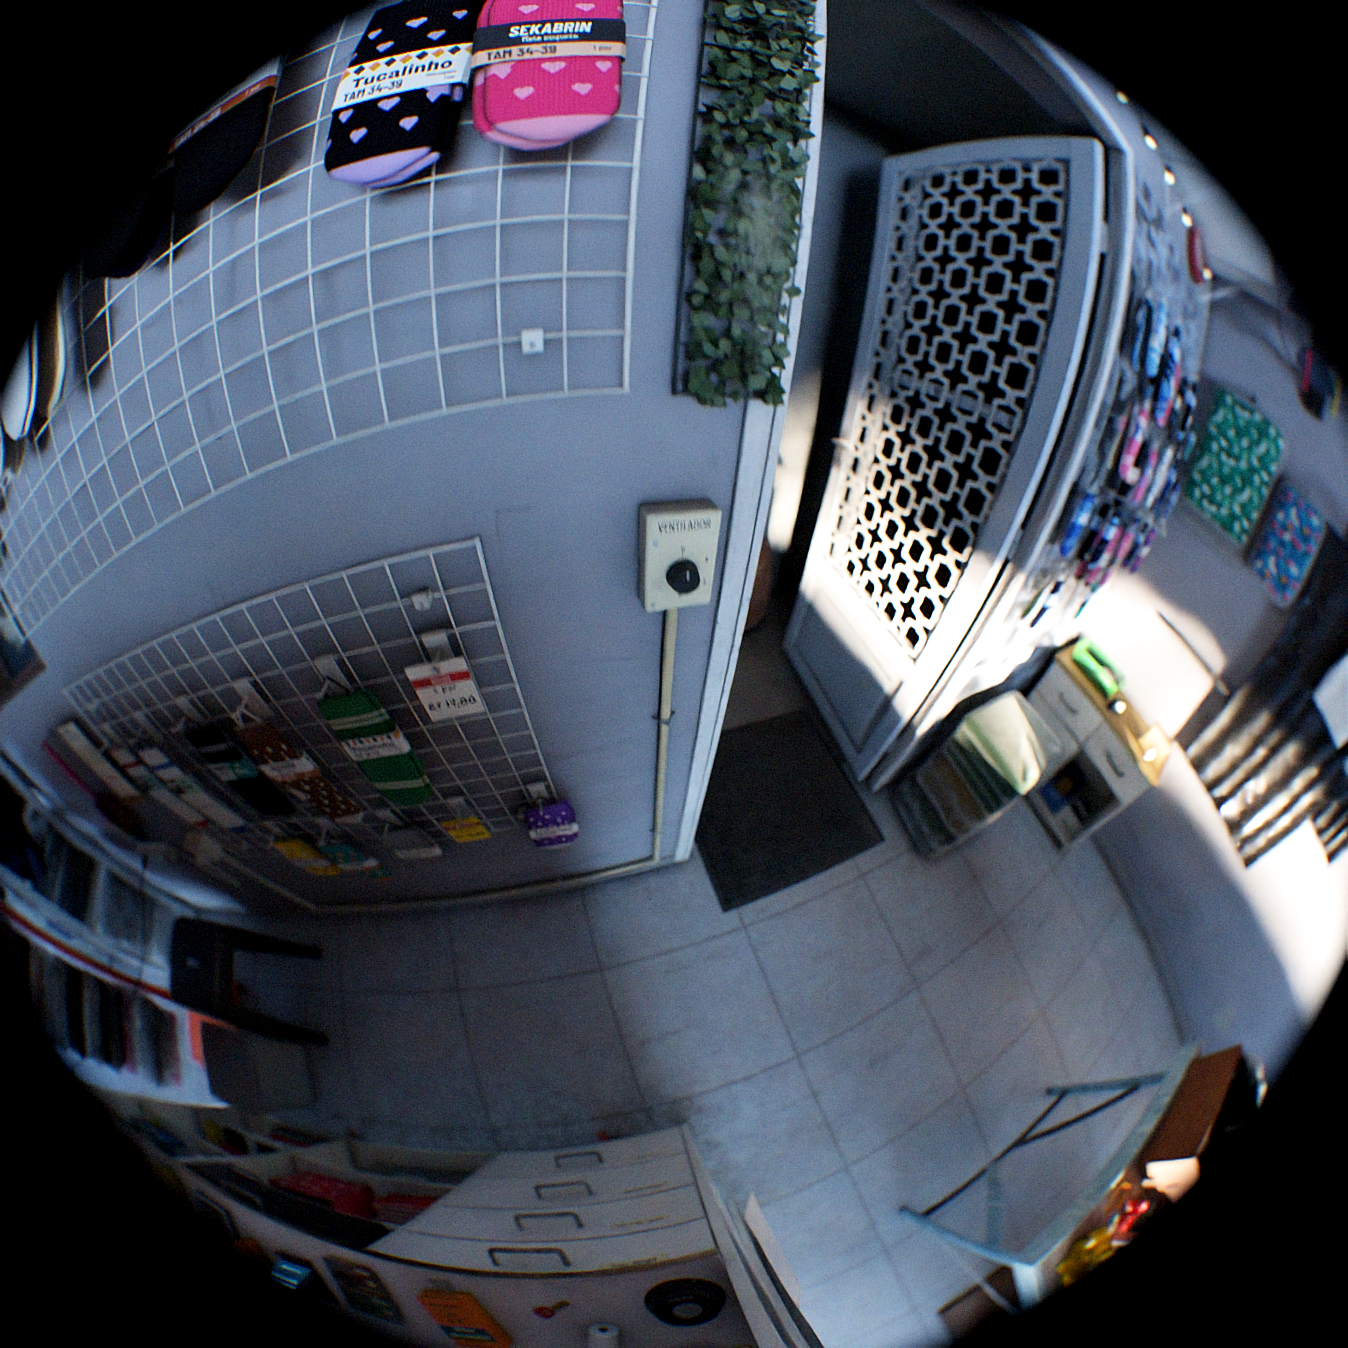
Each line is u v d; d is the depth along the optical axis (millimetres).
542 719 585
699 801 933
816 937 1069
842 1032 844
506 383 277
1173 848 759
